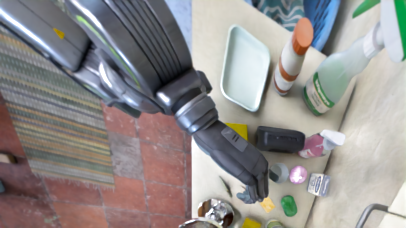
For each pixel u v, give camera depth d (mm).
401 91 286
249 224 499
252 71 339
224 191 449
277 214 535
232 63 325
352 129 408
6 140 818
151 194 1120
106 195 1050
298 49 240
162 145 1007
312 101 371
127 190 1069
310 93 356
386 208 248
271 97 374
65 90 791
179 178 1120
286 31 327
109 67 138
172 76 160
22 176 897
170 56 146
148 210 1166
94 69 269
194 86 171
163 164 1054
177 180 1123
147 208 1158
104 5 112
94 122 872
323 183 415
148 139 972
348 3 511
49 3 219
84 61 264
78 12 112
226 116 368
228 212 459
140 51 130
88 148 915
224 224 473
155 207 1168
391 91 307
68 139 876
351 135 408
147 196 1119
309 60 361
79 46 252
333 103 340
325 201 489
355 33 451
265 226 540
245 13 300
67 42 241
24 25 212
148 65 139
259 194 282
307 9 597
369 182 331
